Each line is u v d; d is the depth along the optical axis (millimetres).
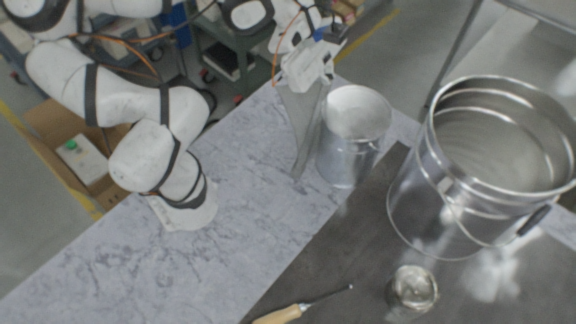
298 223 1042
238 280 958
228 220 1046
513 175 954
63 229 2007
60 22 716
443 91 808
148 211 1060
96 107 727
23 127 2374
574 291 945
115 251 998
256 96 1294
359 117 938
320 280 958
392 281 878
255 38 2023
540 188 843
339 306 924
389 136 1204
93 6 758
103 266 976
